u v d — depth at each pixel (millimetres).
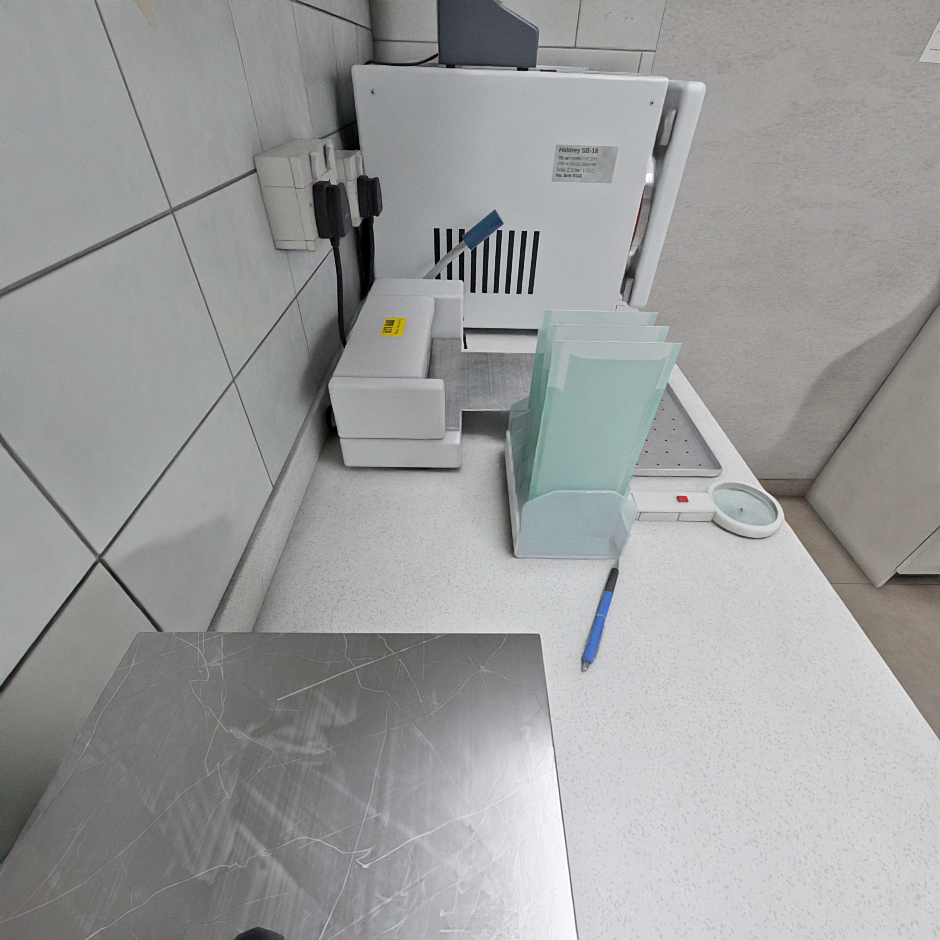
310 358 618
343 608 461
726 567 513
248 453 440
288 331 537
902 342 1475
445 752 161
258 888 133
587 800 345
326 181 494
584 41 995
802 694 410
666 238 1260
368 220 717
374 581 486
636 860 320
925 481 1422
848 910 304
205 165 362
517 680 181
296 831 143
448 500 580
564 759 365
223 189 389
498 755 161
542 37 990
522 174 747
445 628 448
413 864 138
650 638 446
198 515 358
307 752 160
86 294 250
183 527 339
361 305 888
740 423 1680
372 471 617
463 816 147
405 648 189
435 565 504
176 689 174
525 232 804
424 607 464
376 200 684
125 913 128
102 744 160
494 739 165
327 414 640
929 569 1491
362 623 449
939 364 1385
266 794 150
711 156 1136
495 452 655
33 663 221
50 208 227
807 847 328
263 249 467
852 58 1019
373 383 529
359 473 613
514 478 548
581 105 689
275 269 497
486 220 743
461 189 760
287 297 532
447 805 149
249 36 431
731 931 295
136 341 288
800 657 436
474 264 838
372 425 563
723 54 1012
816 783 358
